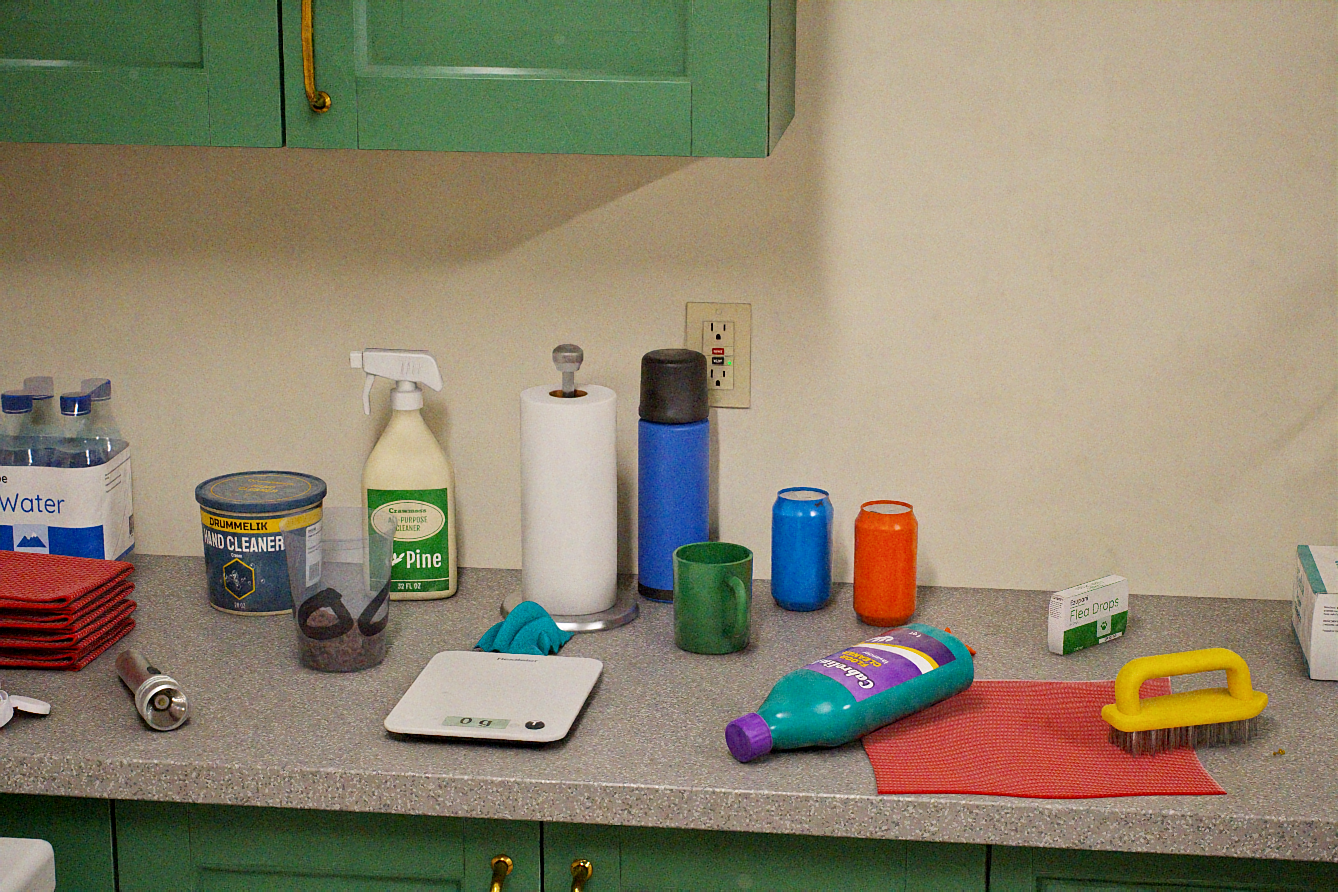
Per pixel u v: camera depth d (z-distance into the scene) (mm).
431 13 2445
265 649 2648
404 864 2389
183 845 2412
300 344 2889
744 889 2353
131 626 2705
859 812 2278
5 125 2523
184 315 2897
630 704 2495
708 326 2819
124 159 2861
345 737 2408
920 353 2804
